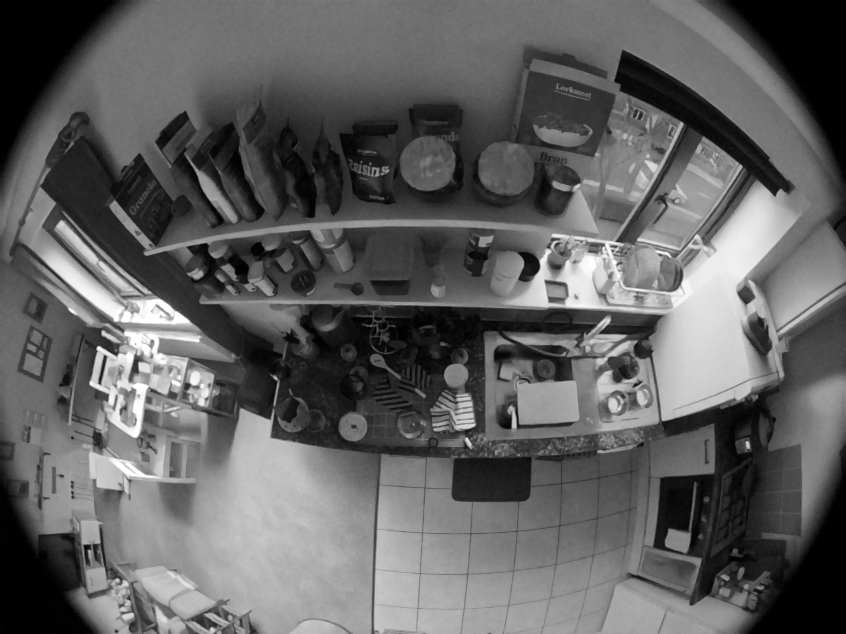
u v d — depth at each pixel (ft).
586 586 4.168
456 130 1.496
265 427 6.380
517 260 2.188
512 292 2.522
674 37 0.434
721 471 2.608
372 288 2.596
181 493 5.389
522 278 2.510
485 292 2.532
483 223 1.574
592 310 3.679
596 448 3.249
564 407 3.551
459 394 3.650
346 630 3.935
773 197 1.174
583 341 2.992
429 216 1.593
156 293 2.540
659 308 3.502
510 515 5.344
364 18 0.857
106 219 1.442
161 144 0.929
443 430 3.438
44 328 3.318
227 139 1.207
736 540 1.634
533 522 5.215
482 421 3.533
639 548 4.134
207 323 3.676
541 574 4.569
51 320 3.757
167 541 4.497
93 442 5.483
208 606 3.082
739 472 2.419
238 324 4.935
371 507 5.565
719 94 0.571
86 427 5.373
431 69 1.200
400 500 5.629
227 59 0.893
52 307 3.794
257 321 4.742
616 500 5.162
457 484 5.711
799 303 1.195
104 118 0.703
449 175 1.293
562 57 0.946
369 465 5.989
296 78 1.189
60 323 4.351
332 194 1.510
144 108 0.906
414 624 4.128
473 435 3.462
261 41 0.859
